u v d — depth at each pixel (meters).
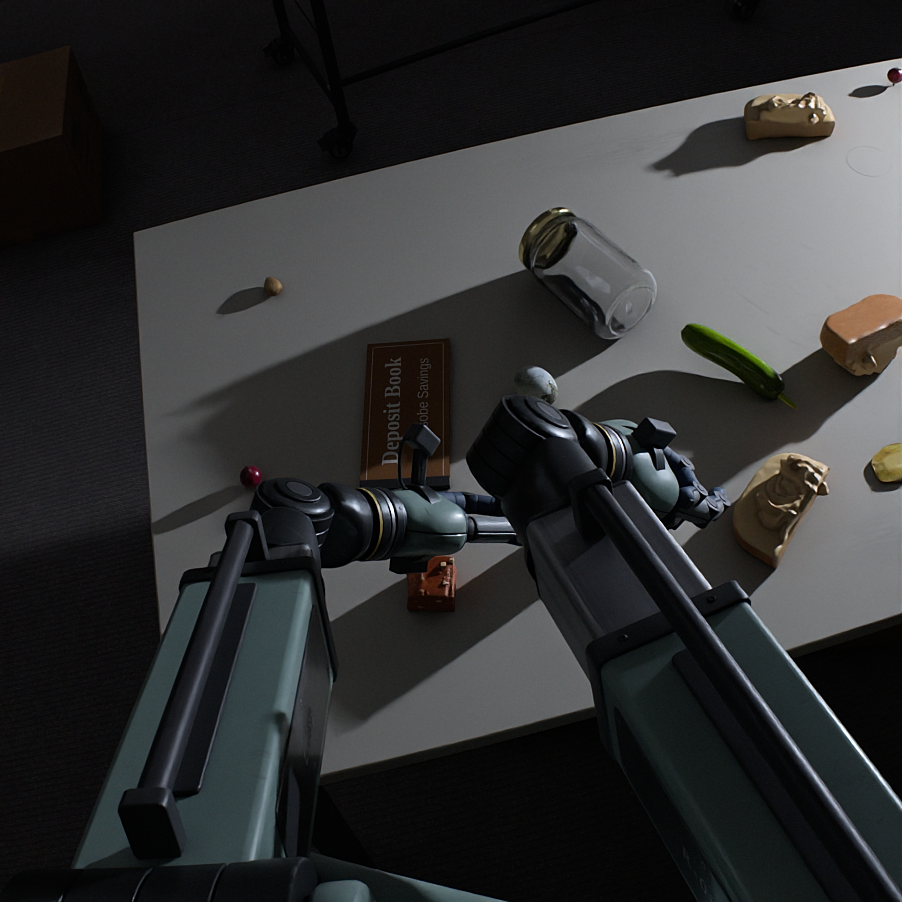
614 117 1.451
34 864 1.662
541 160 1.416
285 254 1.375
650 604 0.548
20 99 2.524
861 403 1.110
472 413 1.179
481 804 1.634
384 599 1.056
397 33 2.942
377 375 1.221
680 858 0.479
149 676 0.566
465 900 0.539
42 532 2.076
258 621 0.606
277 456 1.182
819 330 1.177
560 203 1.360
